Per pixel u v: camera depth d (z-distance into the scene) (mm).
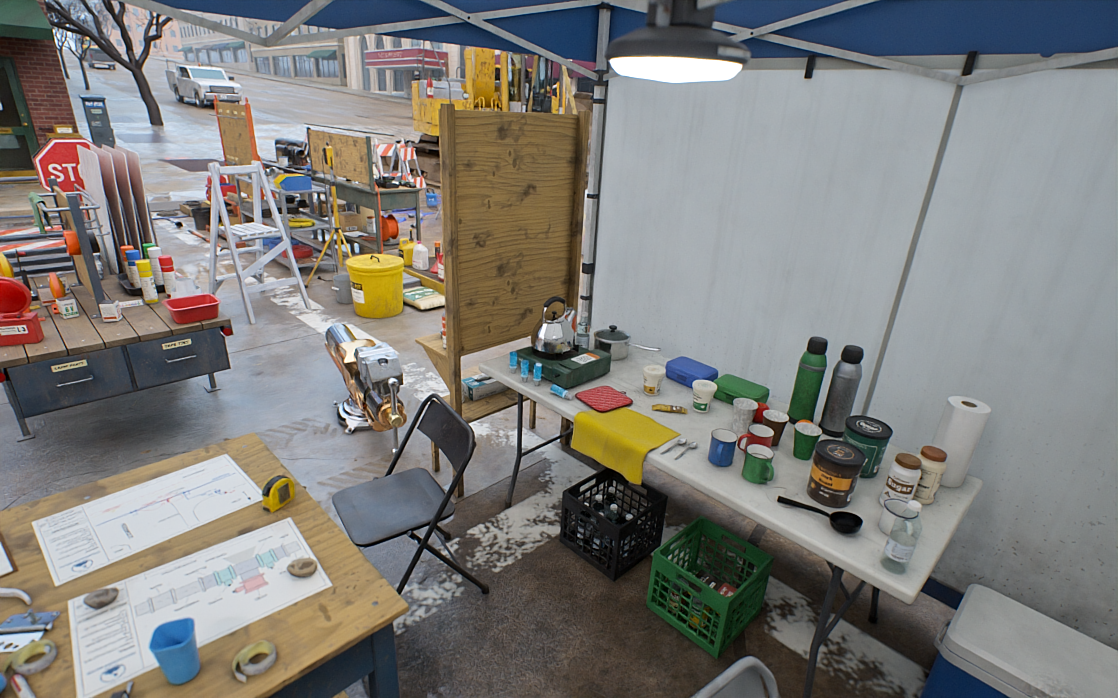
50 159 4076
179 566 1274
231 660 1072
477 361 4441
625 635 2195
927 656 2175
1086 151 1664
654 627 2236
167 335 3021
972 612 1903
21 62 10211
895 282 2106
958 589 2211
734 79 2345
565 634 2186
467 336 2674
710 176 2524
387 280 5083
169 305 3176
